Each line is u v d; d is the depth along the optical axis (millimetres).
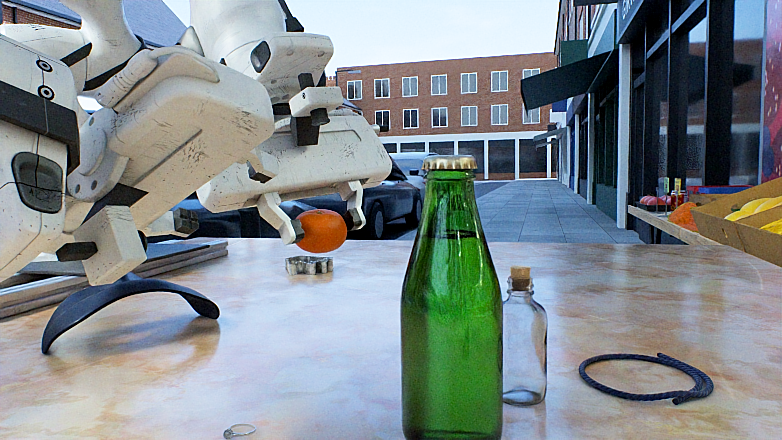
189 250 994
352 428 367
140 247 312
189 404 409
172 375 469
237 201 471
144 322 639
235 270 970
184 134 326
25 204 252
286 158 501
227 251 1158
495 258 1044
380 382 445
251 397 420
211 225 3717
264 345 546
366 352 520
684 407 387
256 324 623
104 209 306
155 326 622
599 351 508
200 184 371
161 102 296
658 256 1028
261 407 402
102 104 300
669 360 467
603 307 666
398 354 512
